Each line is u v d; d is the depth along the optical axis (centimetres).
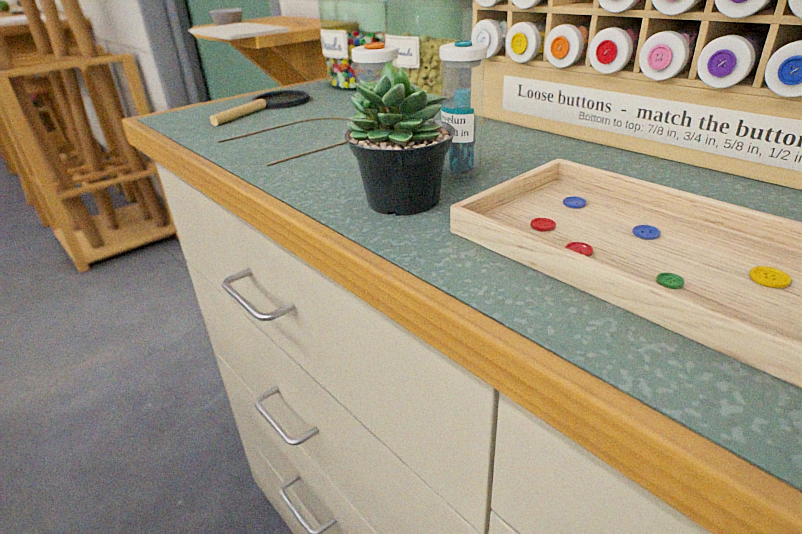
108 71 230.5
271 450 89.5
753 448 21.4
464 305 31.0
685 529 25.5
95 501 122.1
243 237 58.6
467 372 34.7
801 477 20.2
